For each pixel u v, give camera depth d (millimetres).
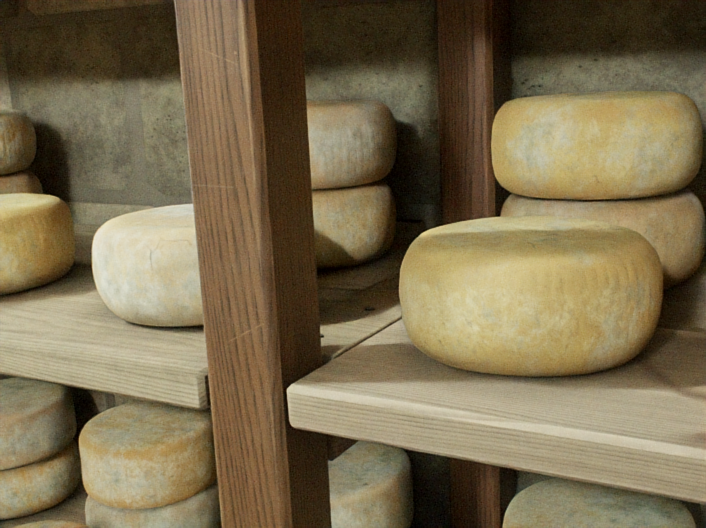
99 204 1107
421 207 894
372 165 774
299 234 526
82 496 1146
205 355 578
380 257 834
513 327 484
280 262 512
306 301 537
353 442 599
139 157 1061
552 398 477
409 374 524
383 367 538
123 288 630
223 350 532
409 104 871
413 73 862
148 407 1047
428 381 511
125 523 952
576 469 438
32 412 1067
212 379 541
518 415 458
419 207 895
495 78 775
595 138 622
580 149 625
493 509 857
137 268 620
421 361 545
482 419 460
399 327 614
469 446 465
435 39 844
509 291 483
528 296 480
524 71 808
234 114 491
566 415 454
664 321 598
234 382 533
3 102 1150
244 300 516
